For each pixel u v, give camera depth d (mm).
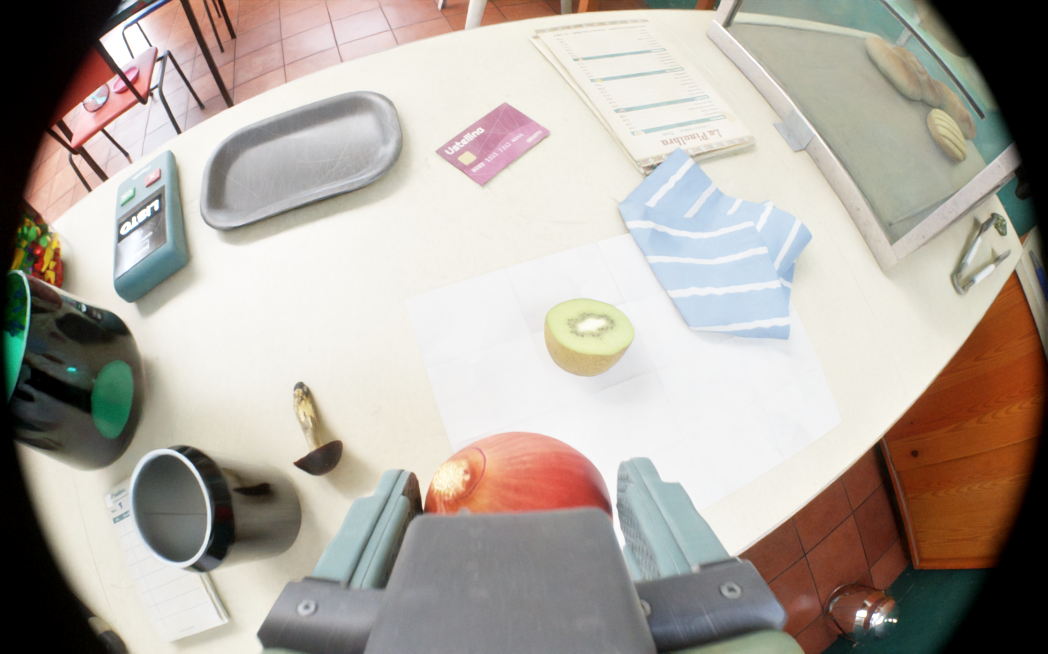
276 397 295
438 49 417
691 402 322
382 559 106
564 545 60
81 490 242
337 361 308
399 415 301
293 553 262
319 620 68
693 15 495
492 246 346
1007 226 492
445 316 325
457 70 407
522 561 57
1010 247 472
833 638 1065
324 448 258
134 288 283
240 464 215
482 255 343
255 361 301
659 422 315
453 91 397
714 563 92
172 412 280
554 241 353
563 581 52
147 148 1410
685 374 328
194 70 1577
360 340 314
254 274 321
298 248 332
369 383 305
